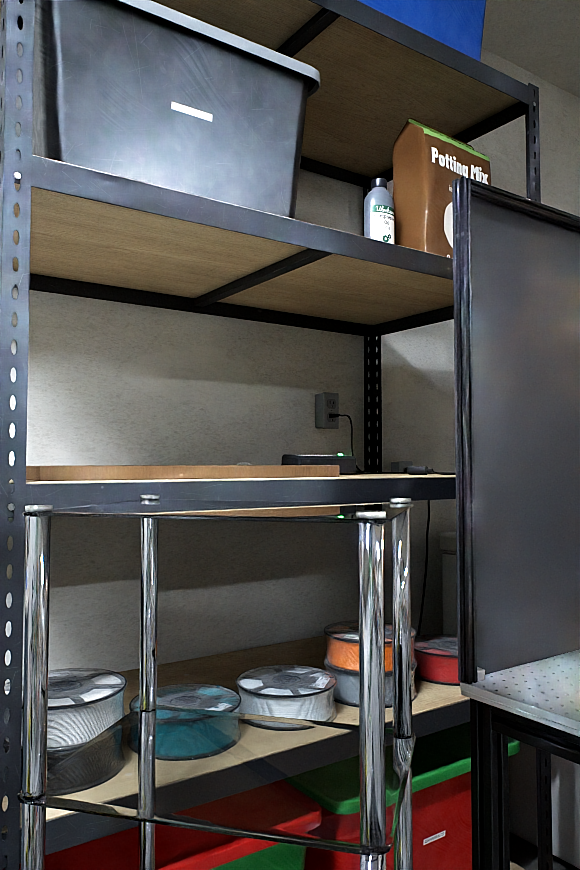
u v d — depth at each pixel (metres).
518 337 1.261
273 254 1.414
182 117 1.185
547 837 1.574
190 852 1.145
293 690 1.300
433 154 1.552
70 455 1.612
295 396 1.987
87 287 1.629
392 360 2.211
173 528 1.754
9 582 0.936
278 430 1.949
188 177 1.196
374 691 0.633
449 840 1.484
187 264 1.485
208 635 1.798
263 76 1.274
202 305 1.787
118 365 1.688
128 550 1.684
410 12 1.523
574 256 1.374
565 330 1.346
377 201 1.503
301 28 1.413
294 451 1.978
